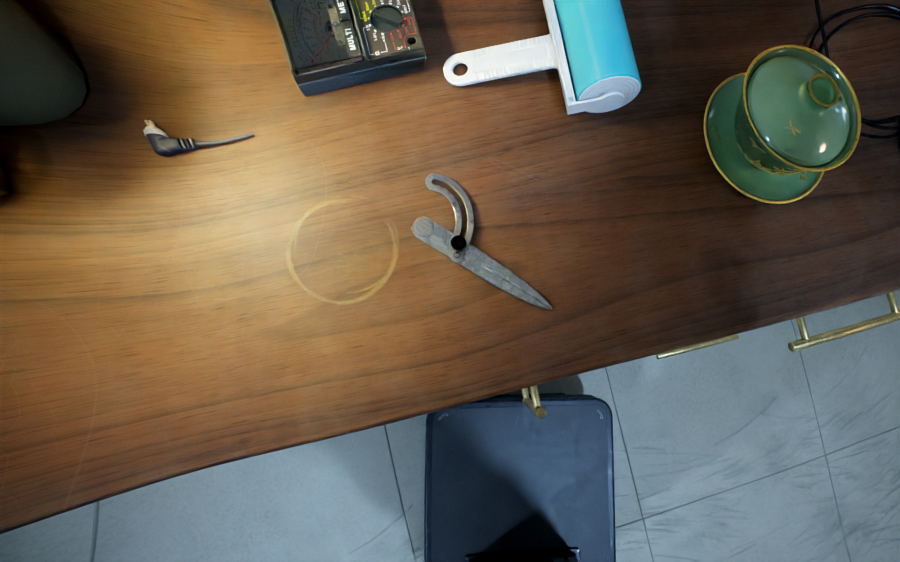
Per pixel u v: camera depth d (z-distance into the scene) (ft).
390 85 1.205
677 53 1.361
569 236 1.241
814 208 1.379
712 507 4.257
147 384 1.033
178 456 1.026
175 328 1.053
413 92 1.214
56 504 0.998
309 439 1.078
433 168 1.200
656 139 1.316
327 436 1.087
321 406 1.090
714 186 1.330
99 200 1.064
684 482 4.240
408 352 1.138
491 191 1.219
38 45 0.998
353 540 3.720
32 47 0.985
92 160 1.073
